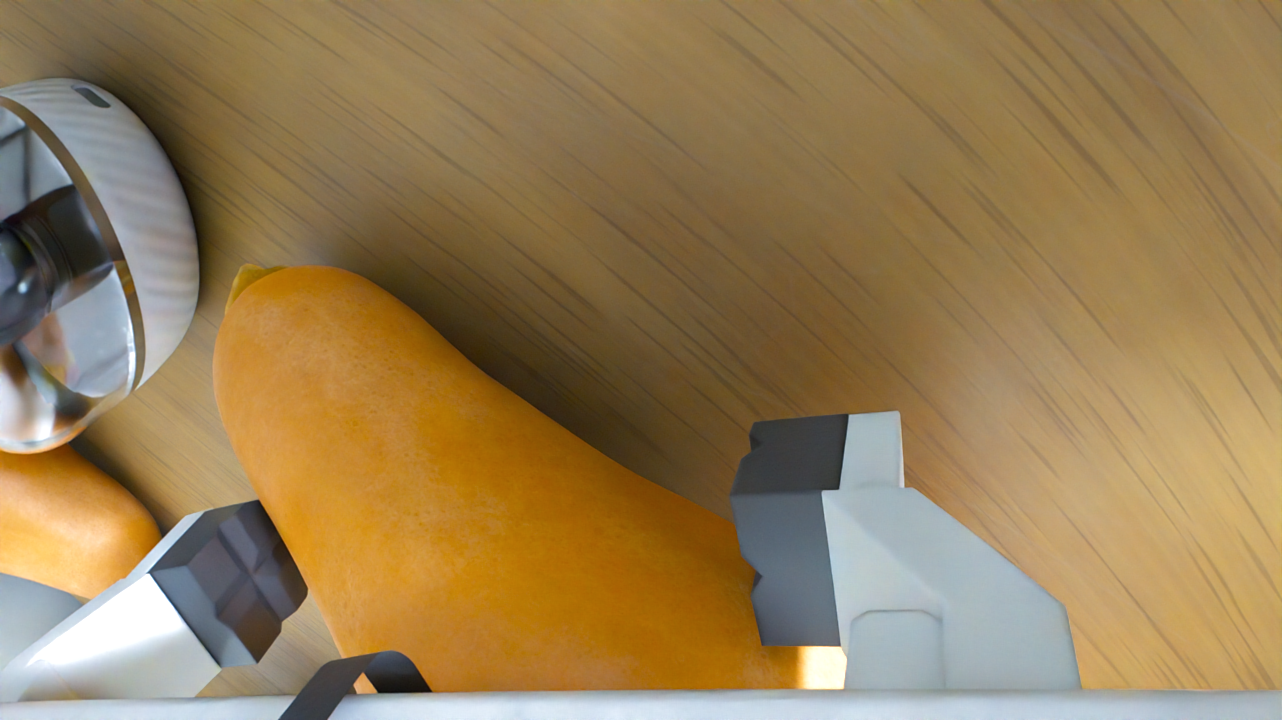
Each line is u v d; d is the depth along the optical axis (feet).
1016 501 0.299
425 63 0.221
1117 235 0.203
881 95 0.195
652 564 0.260
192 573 0.265
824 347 0.277
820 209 0.233
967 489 0.304
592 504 0.270
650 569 0.258
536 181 0.254
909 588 0.169
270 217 0.297
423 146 0.252
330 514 0.259
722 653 0.250
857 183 0.222
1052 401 0.259
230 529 0.286
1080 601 0.325
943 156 0.205
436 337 0.293
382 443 0.256
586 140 0.236
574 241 0.272
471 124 0.240
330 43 0.218
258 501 0.297
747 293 0.269
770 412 0.310
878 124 0.203
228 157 0.272
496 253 0.286
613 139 0.233
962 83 0.184
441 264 0.298
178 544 0.279
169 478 0.524
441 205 0.273
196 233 0.315
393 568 0.252
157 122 0.260
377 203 0.279
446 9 0.201
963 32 0.171
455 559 0.248
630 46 0.203
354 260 0.308
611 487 0.284
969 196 0.212
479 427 0.270
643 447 0.348
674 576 0.259
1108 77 0.166
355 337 0.261
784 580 0.228
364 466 0.255
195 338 0.383
